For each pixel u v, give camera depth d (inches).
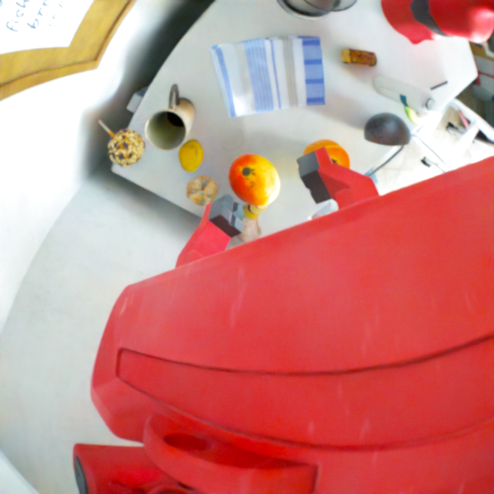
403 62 10.85
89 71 7.04
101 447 2.19
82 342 11.58
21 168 6.05
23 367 7.04
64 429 6.62
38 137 6.32
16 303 8.83
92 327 12.82
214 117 16.31
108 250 17.47
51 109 6.08
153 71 17.91
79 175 16.12
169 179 20.72
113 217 19.71
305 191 23.15
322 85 13.59
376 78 12.64
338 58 11.99
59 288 12.28
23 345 7.88
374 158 19.69
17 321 8.32
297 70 12.84
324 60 12.30
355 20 8.83
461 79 9.62
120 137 14.00
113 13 4.30
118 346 3.33
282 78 13.49
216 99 15.06
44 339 9.42
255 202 18.56
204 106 15.43
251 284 2.12
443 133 43.03
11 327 7.71
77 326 11.95
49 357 9.02
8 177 5.19
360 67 12.31
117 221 19.85
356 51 10.23
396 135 13.21
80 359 10.74
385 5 6.51
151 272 19.72
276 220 26.34
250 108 15.43
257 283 2.08
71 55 4.38
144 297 3.50
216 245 4.36
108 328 3.79
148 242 21.42
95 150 17.12
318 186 3.18
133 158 15.49
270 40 10.75
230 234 4.48
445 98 12.32
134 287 4.06
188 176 20.72
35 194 8.76
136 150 15.19
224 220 4.13
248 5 8.75
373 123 14.43
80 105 8.79
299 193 23.34
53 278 12.23
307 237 1.97
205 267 2.76
